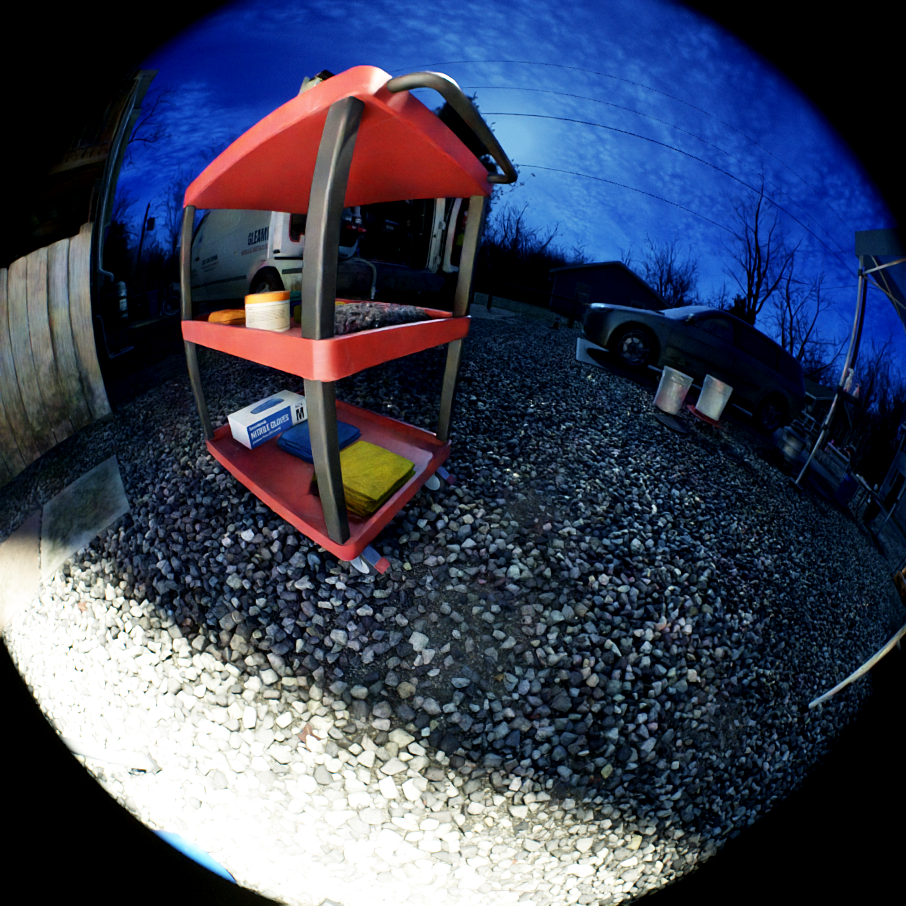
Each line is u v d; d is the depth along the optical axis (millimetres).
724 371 2747
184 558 458
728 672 323
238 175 258
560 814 147
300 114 147
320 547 613
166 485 627
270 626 414
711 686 310
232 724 207
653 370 4195
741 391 2706
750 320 8741
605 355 4165
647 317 3030
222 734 179
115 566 319
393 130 218
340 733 273
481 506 841
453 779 233
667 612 546
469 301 617
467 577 620
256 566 526
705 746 174
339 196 207
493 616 533
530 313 10047
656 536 784
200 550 499
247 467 610
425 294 5873
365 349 340
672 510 915
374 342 351
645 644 461
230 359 1731
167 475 656
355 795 175
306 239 227
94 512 381
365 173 372
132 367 1484
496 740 297
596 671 420
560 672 425
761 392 2511
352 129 163
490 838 117
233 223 2045
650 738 249
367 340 337
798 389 2113
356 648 431
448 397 736
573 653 459
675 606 545
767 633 368
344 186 205
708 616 488
